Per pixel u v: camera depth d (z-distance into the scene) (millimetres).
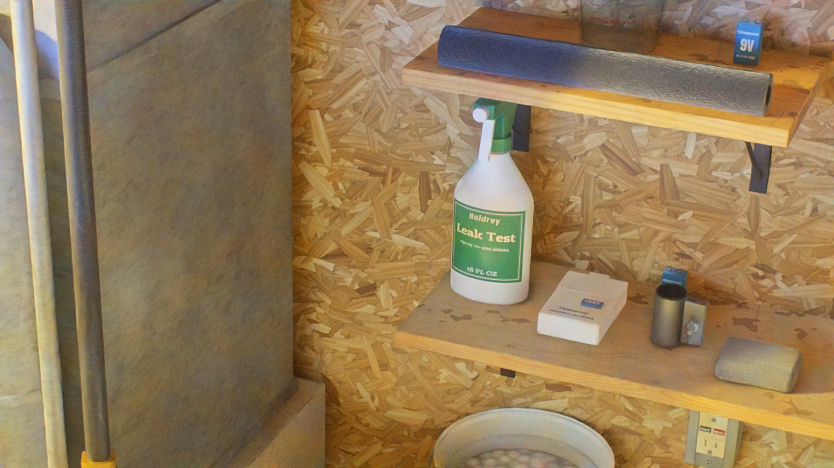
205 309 1845
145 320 1719
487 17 1866
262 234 1951
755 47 1730
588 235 1969
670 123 1614
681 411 2015
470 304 1895
